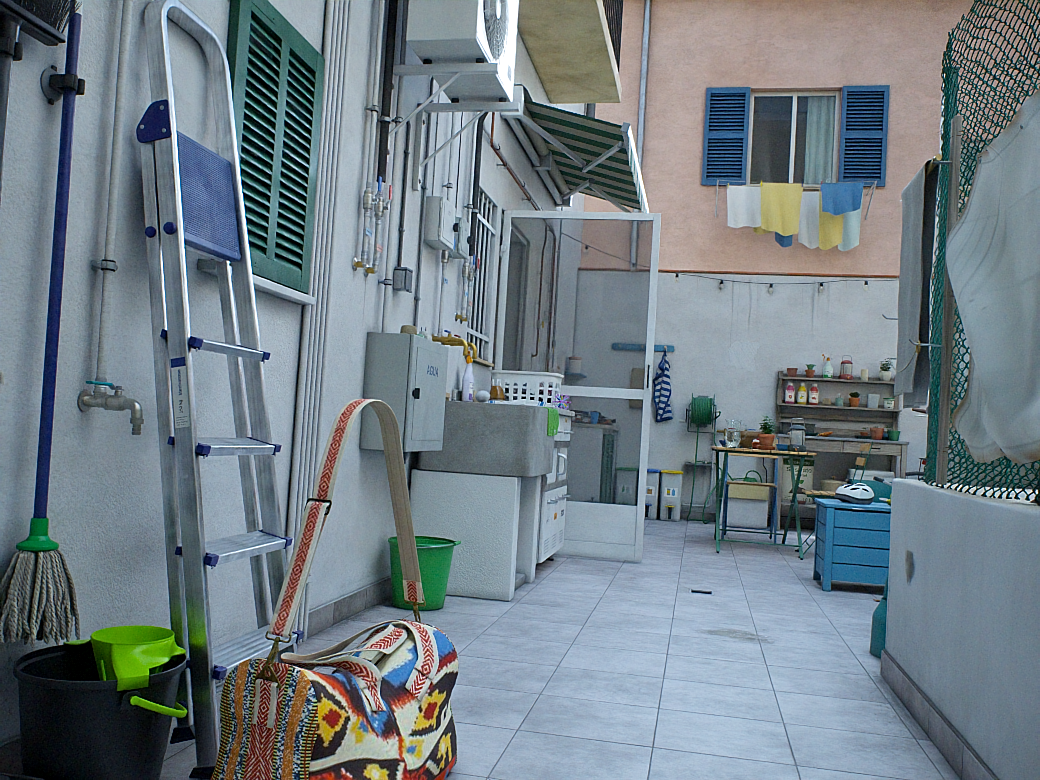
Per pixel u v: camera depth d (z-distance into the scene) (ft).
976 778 6.637
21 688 5.484
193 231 6.840
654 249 18.344
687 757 7.162
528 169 21.295
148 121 6.686
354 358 11.323
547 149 21.421
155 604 7.391
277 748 5.292
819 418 28.205
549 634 11.239
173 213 6.591
